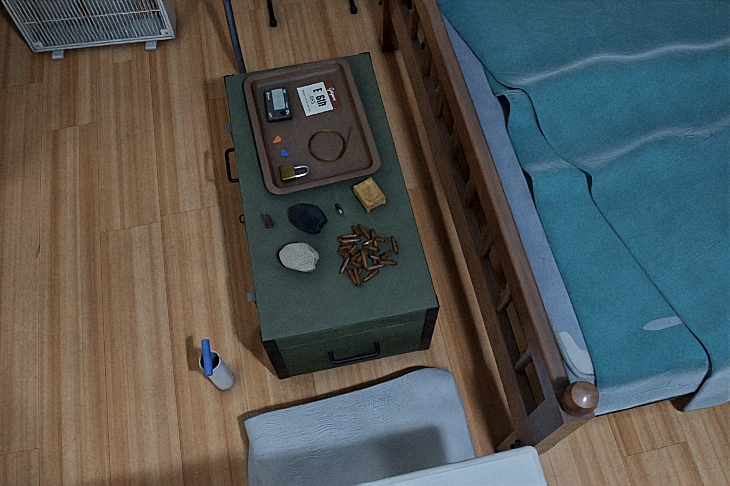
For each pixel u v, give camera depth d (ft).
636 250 4.666
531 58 5.449
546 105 5.087
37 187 6.928
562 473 5.643
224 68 7.629
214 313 6.300
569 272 4.613
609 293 4.547
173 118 7.315
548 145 5.077
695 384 4.781
